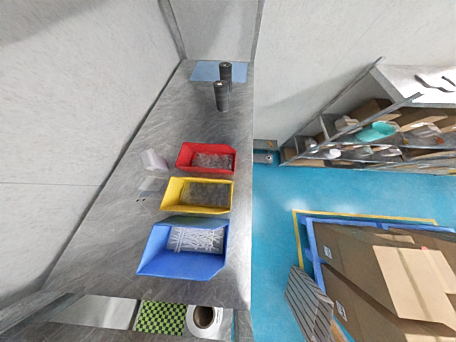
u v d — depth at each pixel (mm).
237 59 667
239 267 228
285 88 830
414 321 651
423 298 645
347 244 914
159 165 282
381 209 1523
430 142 875
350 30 522
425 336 583
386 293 669
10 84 182
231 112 436
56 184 239
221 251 232
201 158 329
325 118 997
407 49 574
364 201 1570
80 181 277
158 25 470
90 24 267
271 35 555
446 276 786
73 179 264
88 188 294
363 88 792
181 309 479
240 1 462
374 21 490
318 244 1198
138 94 410
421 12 459
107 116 320
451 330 615
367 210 1518
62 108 237
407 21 485
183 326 458
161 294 211
